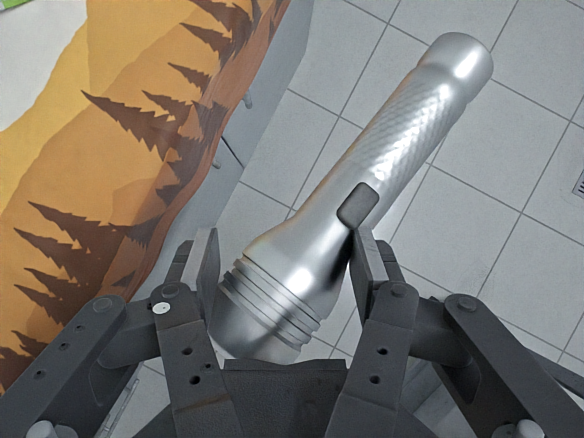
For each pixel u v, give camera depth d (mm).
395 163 167
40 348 343
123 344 123
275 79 866
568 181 1218
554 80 1213
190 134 372
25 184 345
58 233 346
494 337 111
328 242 160
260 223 1208
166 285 128
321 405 94
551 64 1212
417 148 170
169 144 347
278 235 162
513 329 1224
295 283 151
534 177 1217
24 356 345
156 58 344
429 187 1213
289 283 151
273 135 1204
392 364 97
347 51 1203
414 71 179
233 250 1209
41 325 344
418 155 171
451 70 173
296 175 1207
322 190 169
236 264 163
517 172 1216
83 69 344
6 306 346
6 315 346
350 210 159
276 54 748
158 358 1211
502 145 1214
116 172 344
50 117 344
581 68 1213
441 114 171
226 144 748
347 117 1206
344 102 1206
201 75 345
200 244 153
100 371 126
